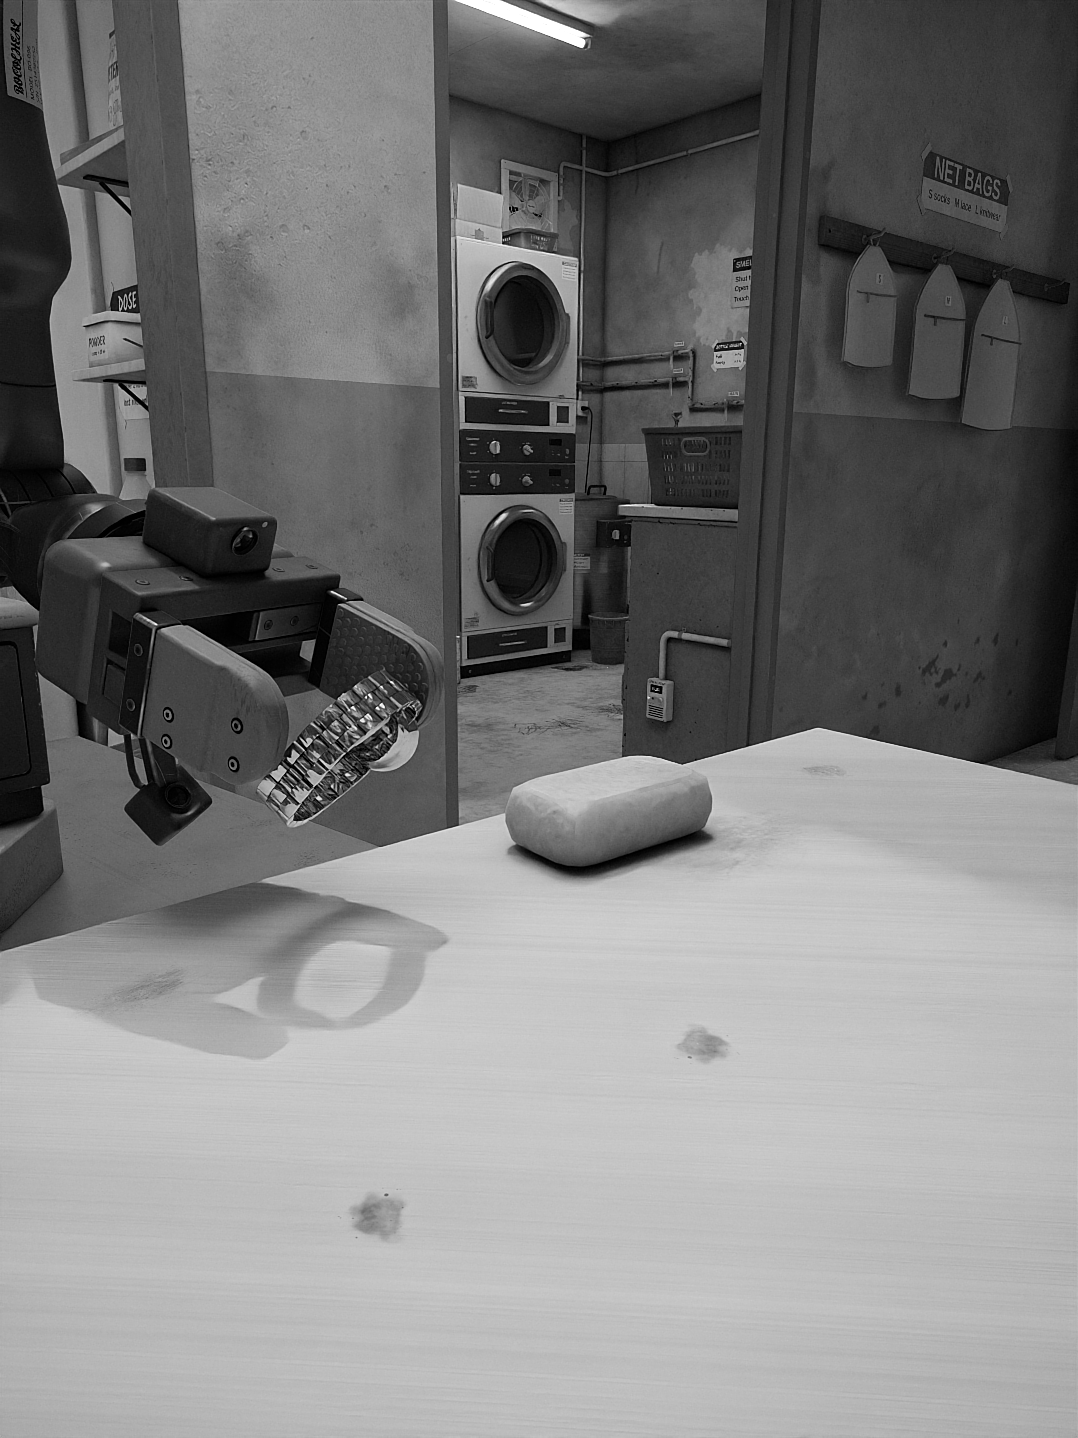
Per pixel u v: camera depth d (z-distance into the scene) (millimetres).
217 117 1453
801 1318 214
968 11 2605
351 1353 205
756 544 2528
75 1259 229
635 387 5997
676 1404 195
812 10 2225
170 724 334
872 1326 213
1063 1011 336
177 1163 259
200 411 1507
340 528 1700
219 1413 192
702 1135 272
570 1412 193
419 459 1777
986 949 379
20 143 383
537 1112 281
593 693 4516
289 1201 246
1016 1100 289
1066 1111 284
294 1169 257
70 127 2068
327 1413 192
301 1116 278
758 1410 194
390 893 422
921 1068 303
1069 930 395
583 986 348
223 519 358
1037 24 2830
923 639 3061
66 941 378
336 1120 277
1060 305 3232
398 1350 206
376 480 1728
